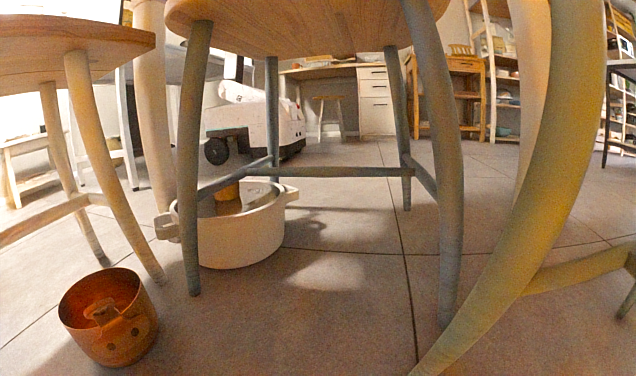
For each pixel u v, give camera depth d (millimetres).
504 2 1449
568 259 277
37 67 180
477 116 2297
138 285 281
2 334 112
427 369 152
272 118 580
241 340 259
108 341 165
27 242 435
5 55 97
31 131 1144
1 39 70
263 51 465
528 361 147
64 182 331
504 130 1864
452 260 228
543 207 76
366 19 308
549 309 201
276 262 435
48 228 558
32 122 1141
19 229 178
